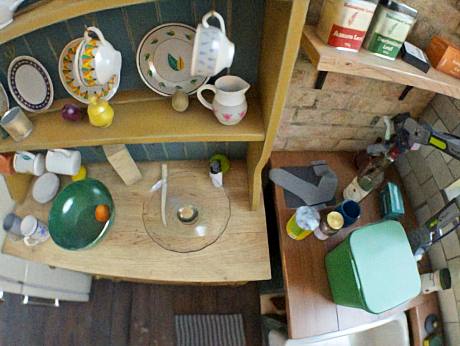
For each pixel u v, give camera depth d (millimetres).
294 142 816
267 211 1064
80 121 489
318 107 664
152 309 1236
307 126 740
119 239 676
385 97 613
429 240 454
